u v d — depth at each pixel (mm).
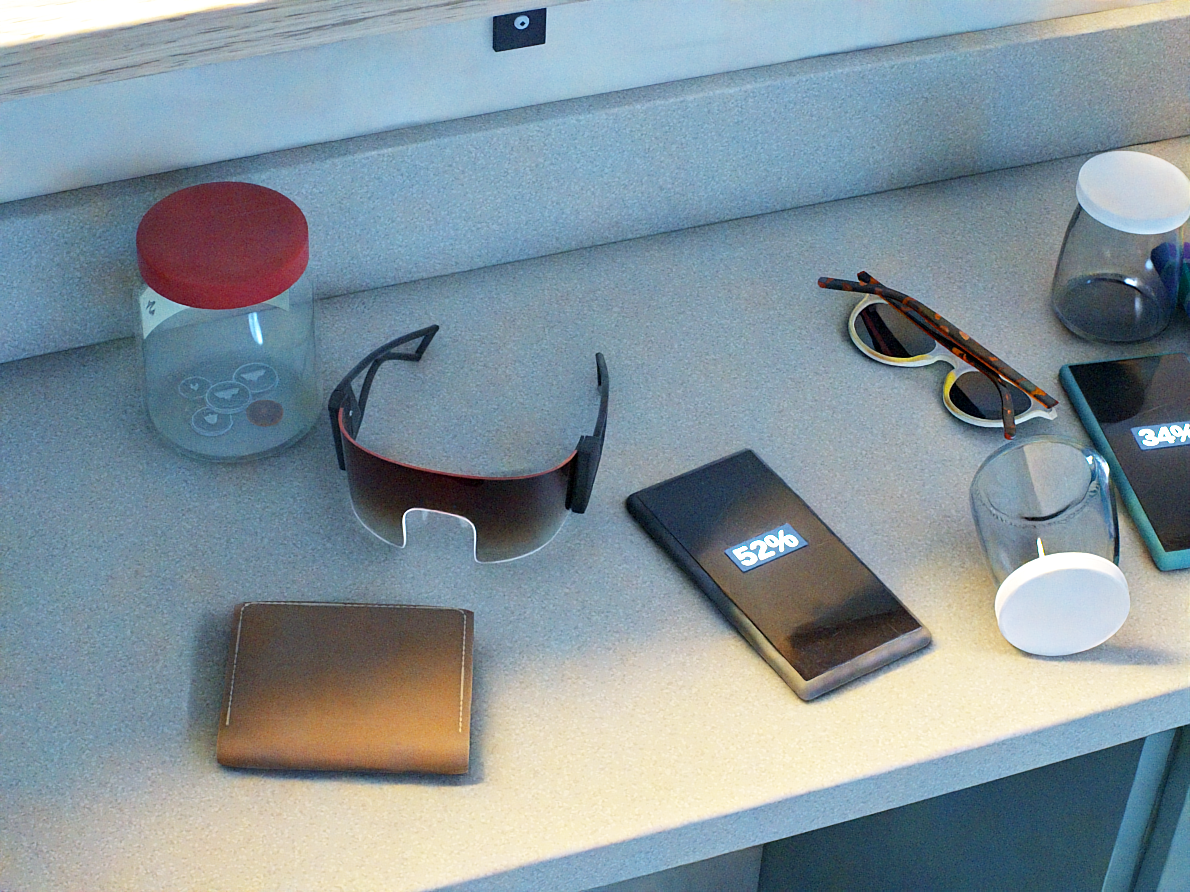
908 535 1272
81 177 1311
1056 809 1392
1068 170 1509
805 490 1293
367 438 1310
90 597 1218
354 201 1357
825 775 1153
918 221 1465
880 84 1431
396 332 1374
